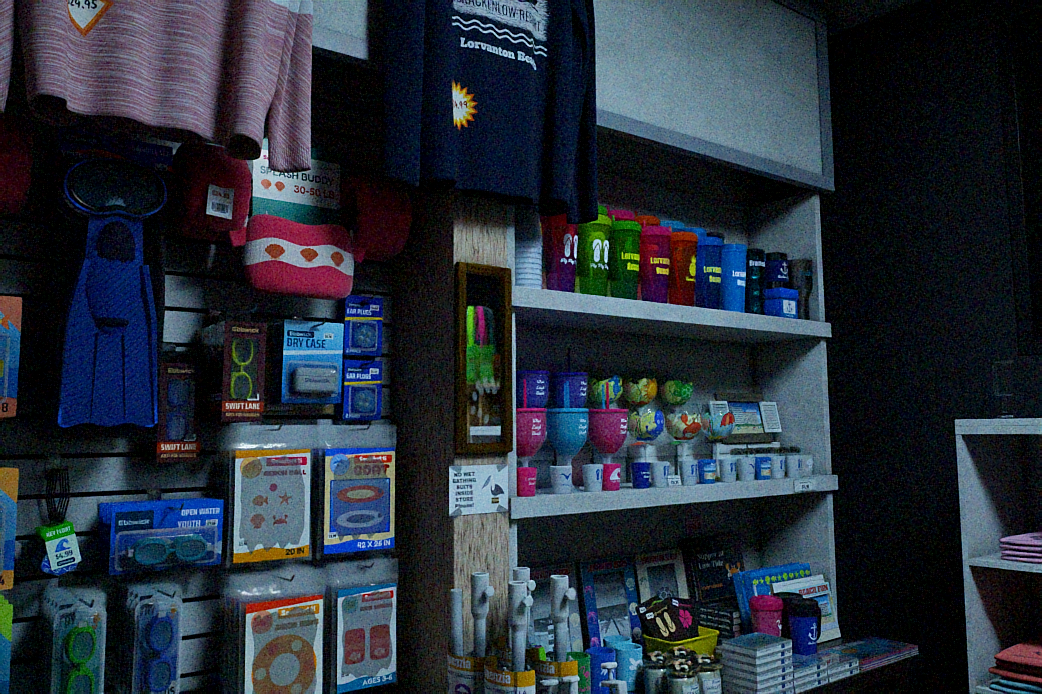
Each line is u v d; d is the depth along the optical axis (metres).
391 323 2.146
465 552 1.887
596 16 2.250
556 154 1.987
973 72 2.747
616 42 2.288
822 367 2.790
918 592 2.798
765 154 2.650
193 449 1.735
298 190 1.884
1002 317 2.637
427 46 1.816
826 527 2.743
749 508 2.927
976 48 2.743
